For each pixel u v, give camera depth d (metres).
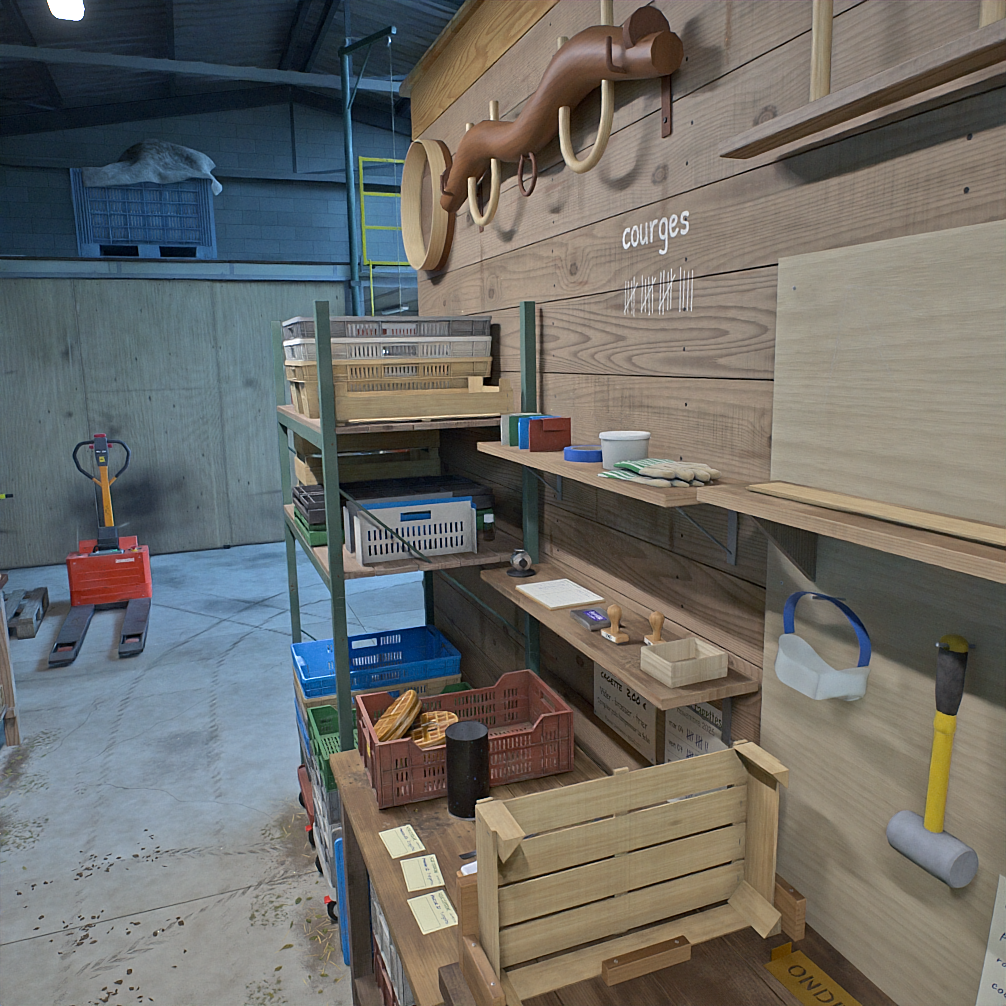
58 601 6.334
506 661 2.749
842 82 1.182
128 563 6.029
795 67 1.268
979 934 1.045
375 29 9.861
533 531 2.333
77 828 3.227
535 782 2.021
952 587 1.043
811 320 1.240
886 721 1.165
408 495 2.560
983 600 1.003
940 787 1.027
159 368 7.517
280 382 3.109
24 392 7.150
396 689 3.035
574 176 1.995
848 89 1.056
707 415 1.562
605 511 1.987
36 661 5.059
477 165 2.380
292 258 12.145
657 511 1.762
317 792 2.765
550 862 1.265
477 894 1.240
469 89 2.629
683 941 1.282
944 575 1.053
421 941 1.476
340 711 2.207
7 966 2.486
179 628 5.638
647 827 1.324
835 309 1.192
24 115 10.518
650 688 1.446
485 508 2.655
